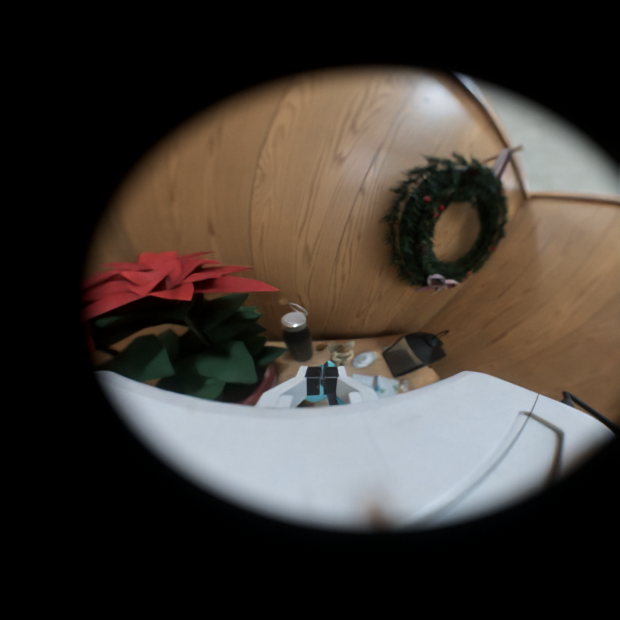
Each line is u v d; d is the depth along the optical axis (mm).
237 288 73
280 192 114
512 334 313
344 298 334
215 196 72
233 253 149
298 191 123
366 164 115
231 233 125
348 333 487
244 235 138
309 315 338
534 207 205
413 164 125
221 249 133
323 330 416
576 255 138
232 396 99
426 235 171
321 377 57
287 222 155
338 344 294
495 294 391
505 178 152
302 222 164
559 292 193
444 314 611
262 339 186
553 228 177
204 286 56
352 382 54
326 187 132
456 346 514
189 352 71
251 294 222
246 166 62
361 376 333
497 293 384
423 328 732
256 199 106
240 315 116
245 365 82
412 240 179
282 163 80
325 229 188
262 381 141
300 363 306
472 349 441
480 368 383
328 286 287
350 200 160
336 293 312
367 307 397
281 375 248
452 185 112
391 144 90
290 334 214
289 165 86
